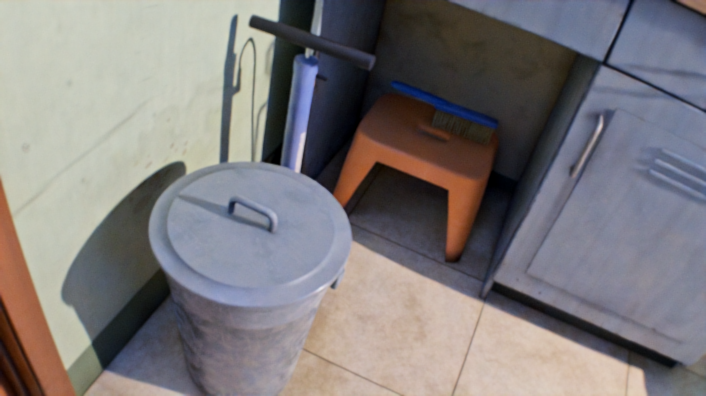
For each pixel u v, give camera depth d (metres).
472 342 1.232
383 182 1.587
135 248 0.962
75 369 0.909
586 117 0.949
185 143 0.984
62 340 0.839
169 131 0.915
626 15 0.828
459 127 1.407
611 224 1.048
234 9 0.938
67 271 0.788
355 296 1.270
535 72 1.400
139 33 0.726
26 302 0.698
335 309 1.233
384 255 1.381
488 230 1.521
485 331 1.261
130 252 0.951
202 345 0.866
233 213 0.833
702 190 0.924
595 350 1.273
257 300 0.737
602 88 0.905
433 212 1.533
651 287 1.090
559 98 1.356
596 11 0.834
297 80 0.958
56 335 0.817
